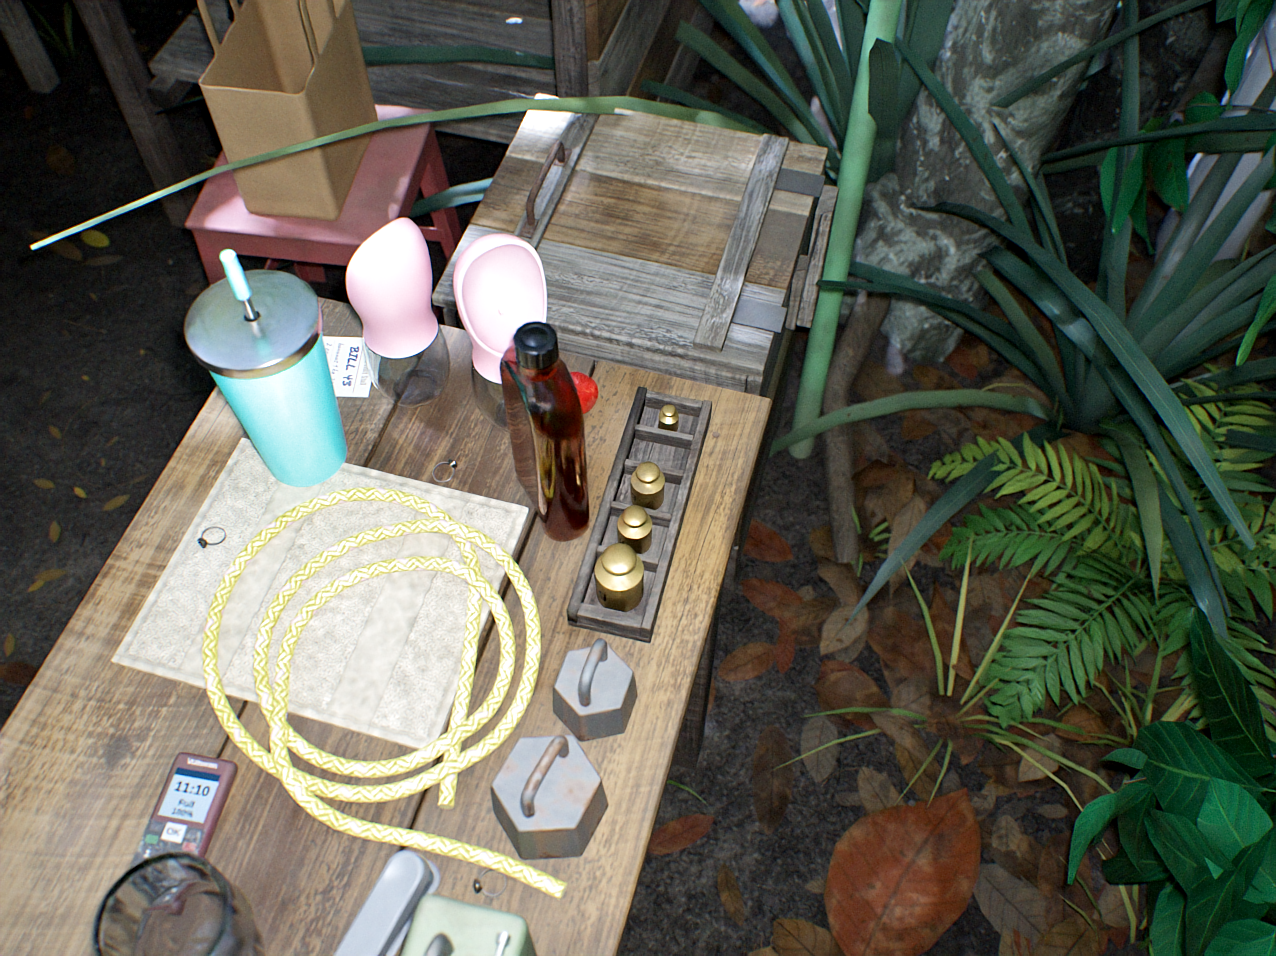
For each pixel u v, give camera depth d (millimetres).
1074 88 1729
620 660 871
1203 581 1619
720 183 1520
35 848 839
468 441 1041
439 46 1859
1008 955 1532
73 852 837
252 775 869
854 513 1893
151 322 2153
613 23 1712
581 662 870
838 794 1656
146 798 860
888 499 1844
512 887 824
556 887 812
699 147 1559
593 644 844
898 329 2095
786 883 1587
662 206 1496
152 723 892
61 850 838
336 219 1678
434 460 1029
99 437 2006
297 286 894
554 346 827
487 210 1492
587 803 800
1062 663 1555
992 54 1665
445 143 2426
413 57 1848
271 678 908
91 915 813
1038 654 1565
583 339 1400
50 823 849
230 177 1729
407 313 946
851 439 1973
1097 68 1873
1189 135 1608
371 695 900
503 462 1028
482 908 694
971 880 1541
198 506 1002
